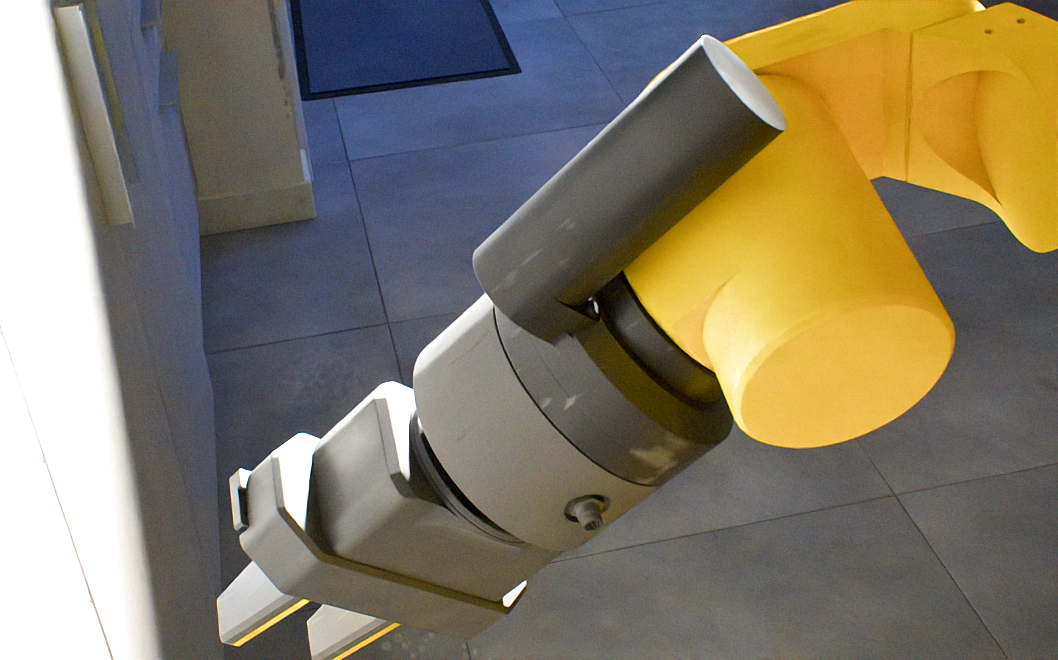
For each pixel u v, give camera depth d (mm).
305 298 2223
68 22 1102
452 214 2430
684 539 1694
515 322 387
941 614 1563
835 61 406
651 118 355
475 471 416
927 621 1555
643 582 1636
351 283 2253
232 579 1684
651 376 396
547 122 2724
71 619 786
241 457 1886
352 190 2531
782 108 392
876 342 353
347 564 447
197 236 2173
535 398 401
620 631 1572
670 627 1572
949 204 2349
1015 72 381
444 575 469
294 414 1962
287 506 442
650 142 355
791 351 348
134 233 1377
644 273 390
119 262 1233
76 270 1000
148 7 1860
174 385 1504
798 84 406
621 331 397
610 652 1546
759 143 353
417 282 2244
